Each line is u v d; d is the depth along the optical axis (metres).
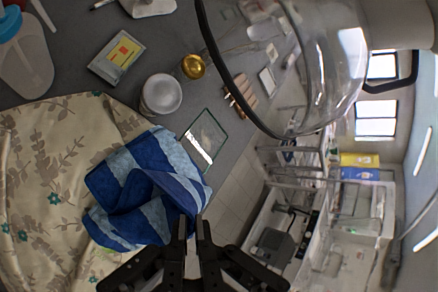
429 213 1.239
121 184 0.226
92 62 0.193
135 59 0.248
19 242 0.099
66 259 0.162
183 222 0.140
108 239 0.199
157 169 0.268
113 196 0.216
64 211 0.177
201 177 0.350
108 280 0.067
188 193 0.210
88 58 0.195
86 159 0.210
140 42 0.260
